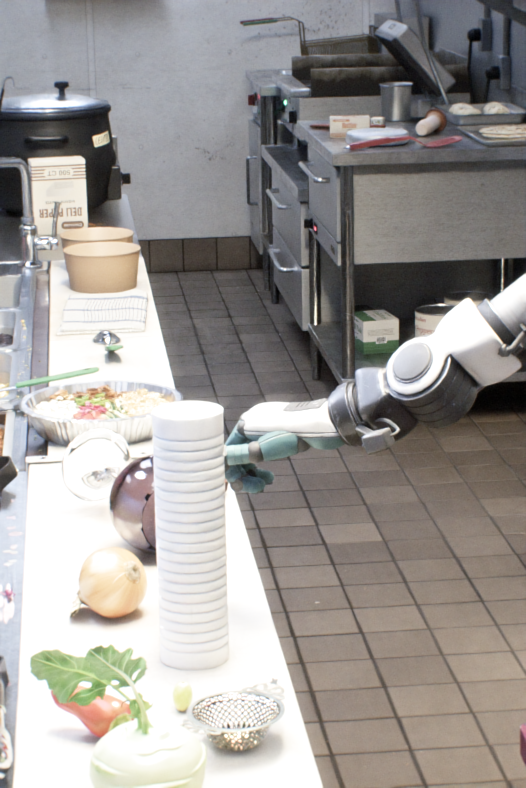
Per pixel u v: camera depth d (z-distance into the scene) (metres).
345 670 4.237
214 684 1.820
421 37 6.640
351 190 5.809
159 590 1.858
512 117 6.330
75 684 1.559
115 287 3.688
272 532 5.159
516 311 1.848
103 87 8.531
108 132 4.613
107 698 1.700
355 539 5.092
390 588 4.730
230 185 8.697
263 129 8.133
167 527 1.827
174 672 1.850
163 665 1.868
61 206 4.342
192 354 7.181
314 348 6.729
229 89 8.594
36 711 1.769
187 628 1.844
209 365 7.008
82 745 1.696
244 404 6.464
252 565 2.140
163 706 1.774
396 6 7.016
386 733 3.918
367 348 6.254
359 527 5.188
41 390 2.792
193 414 1.810
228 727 1.708
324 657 4.314
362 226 5.902
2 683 1.812
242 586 2.076
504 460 5.779
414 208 5.906
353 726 3.953
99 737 1.711
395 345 6.276
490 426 6.140
